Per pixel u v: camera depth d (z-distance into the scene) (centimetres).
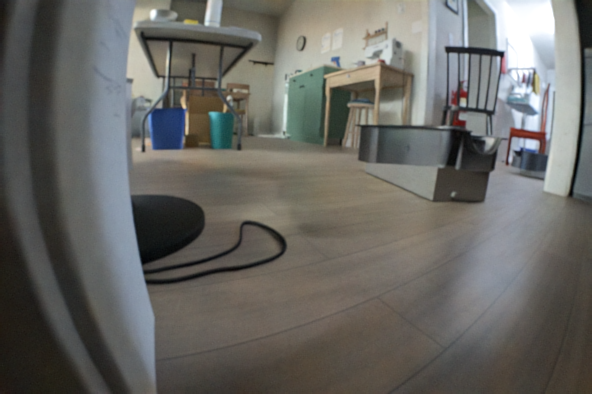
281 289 22.6
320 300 21.3
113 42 8.6
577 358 10.2
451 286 23.2
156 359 12.7
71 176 5.5
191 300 19.4
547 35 292.2
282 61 440.6
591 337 11.5
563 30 66.5
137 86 312.1
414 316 19.0
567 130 75.3
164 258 25.5
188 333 15.7
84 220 6.4
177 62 175.9
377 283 24.3
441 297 21.5
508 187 89.0
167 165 87.7
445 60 194.4
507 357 12.9
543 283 21.5
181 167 84.9
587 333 12.1
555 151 81.6
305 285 23.6
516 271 25.0
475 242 34.4
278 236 34.7
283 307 20.1
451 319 18.2
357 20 251.5
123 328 8.3
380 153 84.0
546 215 49.5
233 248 29.1
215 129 157.5
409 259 29.4
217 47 145.4
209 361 13.6
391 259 29.4
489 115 145.6
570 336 12.7
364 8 238.7
